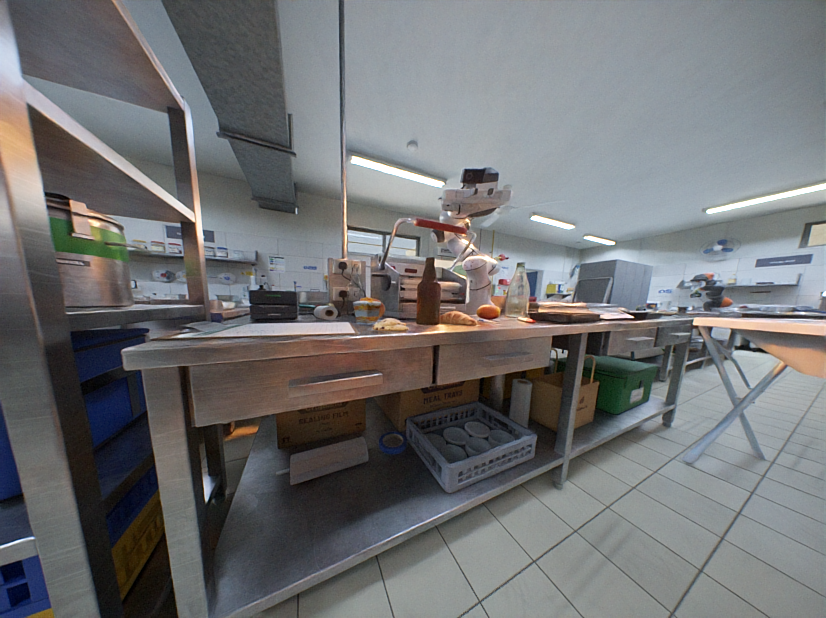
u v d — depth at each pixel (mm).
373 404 1189
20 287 237
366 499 618
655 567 594
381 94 1630
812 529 702
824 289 3264
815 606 521
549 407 980
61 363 268
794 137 1981
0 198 224
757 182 2704
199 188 2676
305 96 1656
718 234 4079
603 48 1316
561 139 2048
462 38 1277
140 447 435
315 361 388
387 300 837
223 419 342
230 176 2752
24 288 238
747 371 2421
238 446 1056
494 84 1543
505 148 2178
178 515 334
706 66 1406
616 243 5408
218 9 941
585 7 1136
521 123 1873
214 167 2568
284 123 1543
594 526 701
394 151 2247
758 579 571
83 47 441
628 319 998
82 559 288
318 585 546
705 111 1730
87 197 477
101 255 418
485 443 859
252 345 335
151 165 2483
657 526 704
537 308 1446
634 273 3298
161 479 320
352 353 415
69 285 384
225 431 1105
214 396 333
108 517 399
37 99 256
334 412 883
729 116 1773
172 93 538
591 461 992
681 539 666
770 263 3633
